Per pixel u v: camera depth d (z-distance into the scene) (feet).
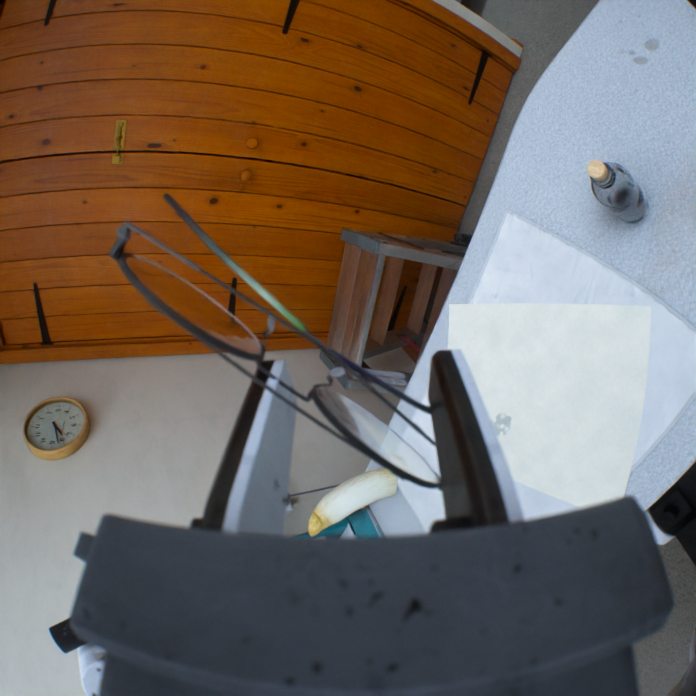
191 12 2.001
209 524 0.191
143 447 3.142
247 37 2.411
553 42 2.853
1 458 2.288
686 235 0.630
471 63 3.341
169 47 2.169
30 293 2.954
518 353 1.239
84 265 3.150
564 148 0.947
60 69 1.746
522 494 1.216
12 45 1.214
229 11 2.140
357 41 2.806
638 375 0.817
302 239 4.193
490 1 3.426
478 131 4.100
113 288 3.486
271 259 4.191
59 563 1.875
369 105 3.382
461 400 0.265
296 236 4.134
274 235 4.007
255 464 0.234
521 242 1.187
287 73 2.830
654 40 0.471
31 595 1.520
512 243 1.225
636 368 0.823
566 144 0.935
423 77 3.326
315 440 3.915
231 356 4.719
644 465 0.784
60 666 1.193
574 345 1.025
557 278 1.067
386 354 5.803
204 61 2.422
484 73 3.485
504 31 3.456
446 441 0.271
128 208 3.045
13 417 2.707
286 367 0.345
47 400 2.945
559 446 1.077
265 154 3.342
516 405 1.254
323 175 3.764
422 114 3.664
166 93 2.481
